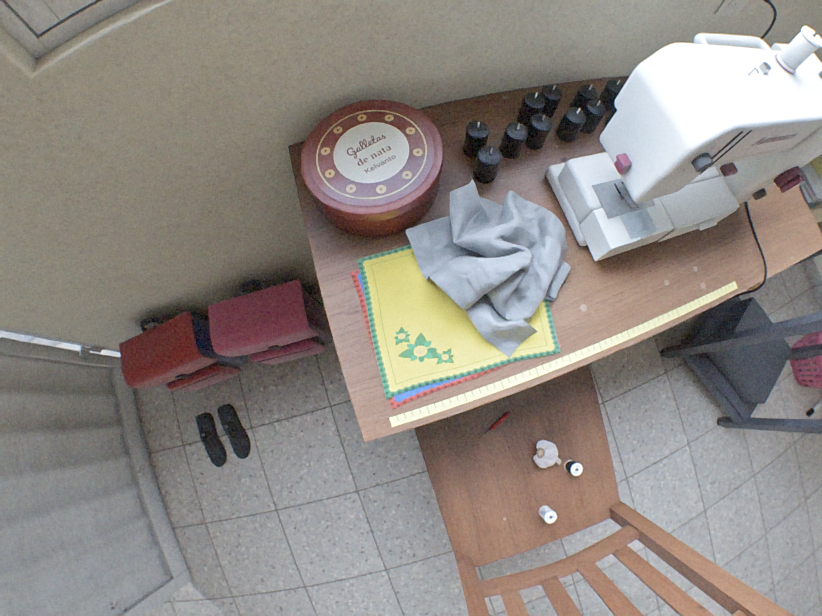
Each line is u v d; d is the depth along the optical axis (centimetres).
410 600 101.5
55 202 42.3
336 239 50.4
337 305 48.1
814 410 110.8
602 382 119.2
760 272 49.4
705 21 46.4
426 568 104.5
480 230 48.7
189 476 110.9
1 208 36.9
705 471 109.9
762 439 111.7
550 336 46.9
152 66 32.0
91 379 99.0
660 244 50.4
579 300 48.2
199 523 106.7
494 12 40.9
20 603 43.6
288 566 104.0
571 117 49.9
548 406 74.5
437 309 47.9
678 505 107.3
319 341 115.5
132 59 29.9
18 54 22.6
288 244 87.6
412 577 103.7
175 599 98.4
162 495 108.6
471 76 52.3
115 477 92.6
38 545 55.4
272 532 106.9
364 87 48.6
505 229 42.8
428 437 73.2
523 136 48.9
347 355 46.6
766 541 100.6
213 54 34.4
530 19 43.1
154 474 109.3
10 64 22.1
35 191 38.3
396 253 49.6
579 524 68.0
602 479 70.4
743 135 24.9
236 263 86.9
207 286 92.8
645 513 107.2
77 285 65.3
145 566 85.7
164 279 79.9
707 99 24.1
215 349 88.5
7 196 35.9
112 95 32.6
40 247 48.9
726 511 105.4
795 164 34.8
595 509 68.8
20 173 34.2
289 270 102.5
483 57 48.8
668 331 123.3
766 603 27.7
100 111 33.6
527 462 71.7
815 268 123.4
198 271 83.1
